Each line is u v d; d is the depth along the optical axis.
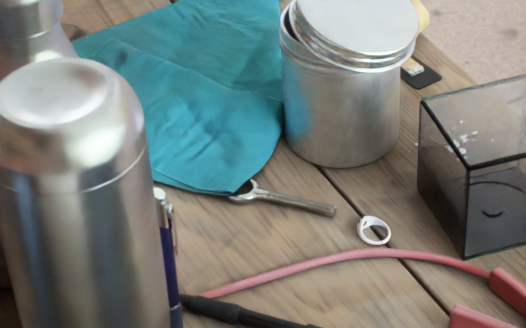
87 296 0.591
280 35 0.897
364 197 0.901
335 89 0.881
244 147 0.935
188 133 0.956
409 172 0.919
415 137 0.949
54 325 0.605
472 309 0.814
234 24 1.058
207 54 1.028
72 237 0.568
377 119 0.905
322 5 0.874
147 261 0.602
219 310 0.810
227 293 0.832
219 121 0.958
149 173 0.587
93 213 0.562
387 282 0.836
